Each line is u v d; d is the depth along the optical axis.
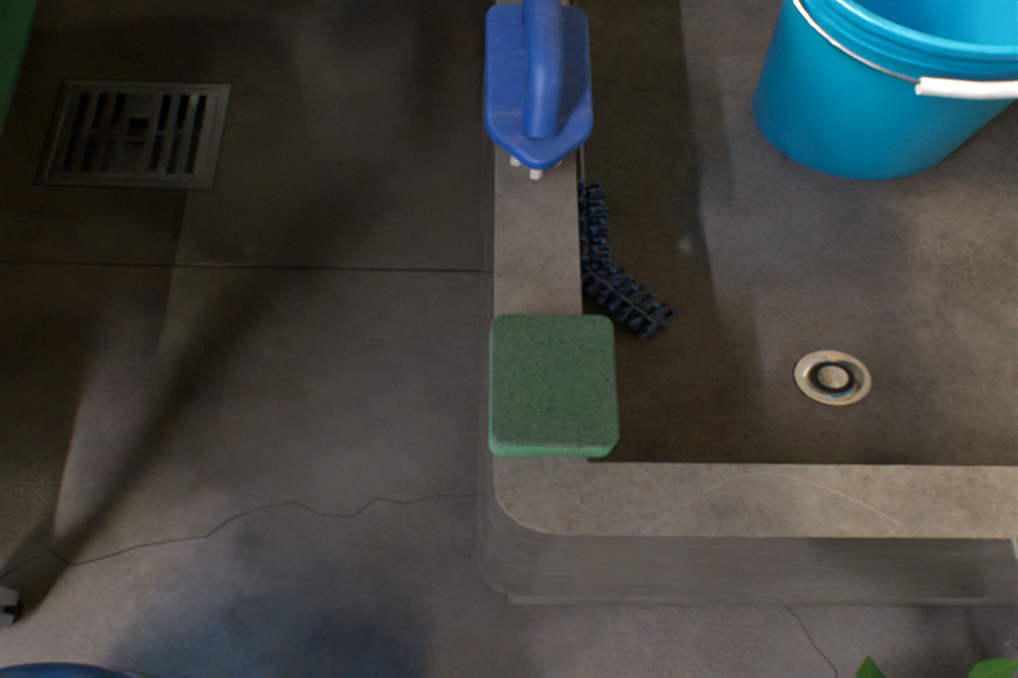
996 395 0.909
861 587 0.788
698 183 1.010
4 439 1.181
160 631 1.083
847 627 1.118
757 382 0.904
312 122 1.432
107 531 1.133
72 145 1.422
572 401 0.544
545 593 0.832
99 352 1.241
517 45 0.662
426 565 1.131
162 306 1.276
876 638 1.114
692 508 0.550
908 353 0.926
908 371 0.916
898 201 1.010
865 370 0.913
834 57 0.861
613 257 0.962
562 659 1.088
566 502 0.548
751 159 1.028
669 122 1.047
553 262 0.624
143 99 1.438
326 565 1.126
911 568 0.676
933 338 0.935
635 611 1.116
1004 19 0.976
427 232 1.349
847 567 0.671
